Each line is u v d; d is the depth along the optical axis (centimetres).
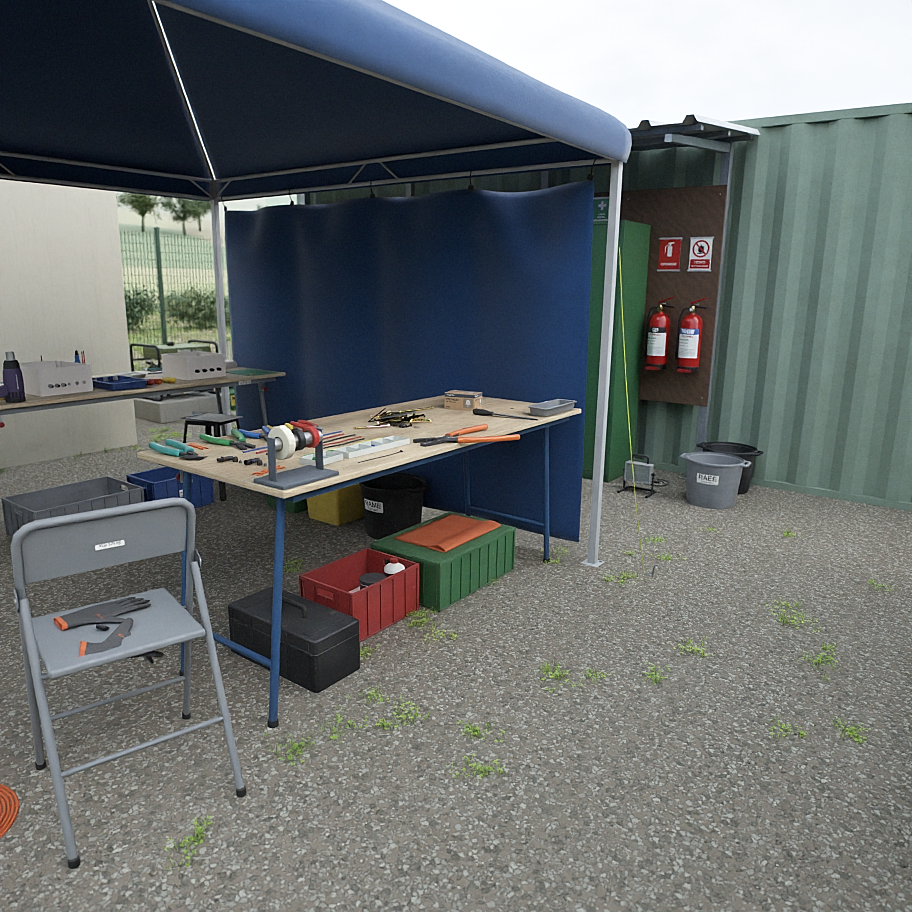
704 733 221.7
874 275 440.1
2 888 159.2
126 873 164.7
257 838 176.6
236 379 426.6
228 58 348.9
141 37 344.9
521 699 239.4
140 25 338.0
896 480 453.3
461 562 310.0
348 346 432.3
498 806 189.3
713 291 486.8
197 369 418.1
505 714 230.8
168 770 200.9
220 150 444.4
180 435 644.5
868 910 156.9
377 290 414.2
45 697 169.0
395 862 170.0
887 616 303.2
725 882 164.9
